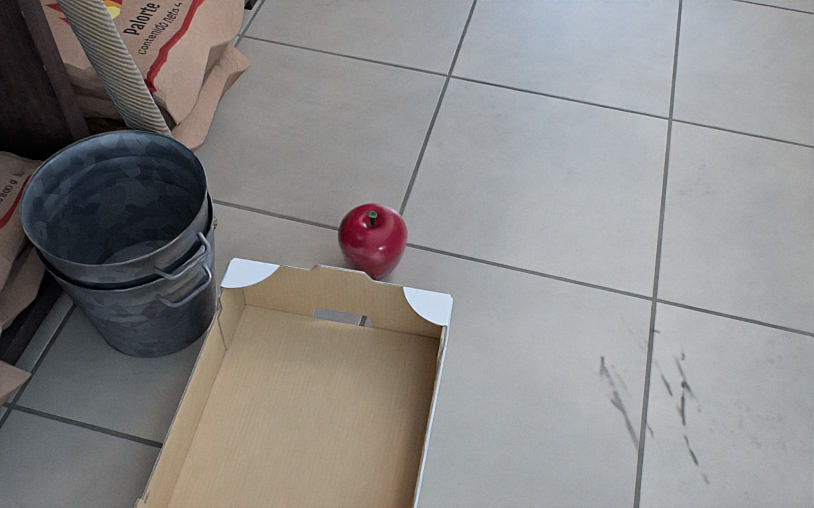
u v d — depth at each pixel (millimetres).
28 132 1096
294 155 1351
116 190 1086
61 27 1148
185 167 1040
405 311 1102
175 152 1033
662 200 1319
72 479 1001
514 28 1579
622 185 1335
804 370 1132
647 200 1317
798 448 1060
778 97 1483
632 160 1371
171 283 975
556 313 1176
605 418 1077
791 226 1293
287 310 1154
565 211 1296
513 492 1010
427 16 1593
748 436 1068
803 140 1416
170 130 1146
